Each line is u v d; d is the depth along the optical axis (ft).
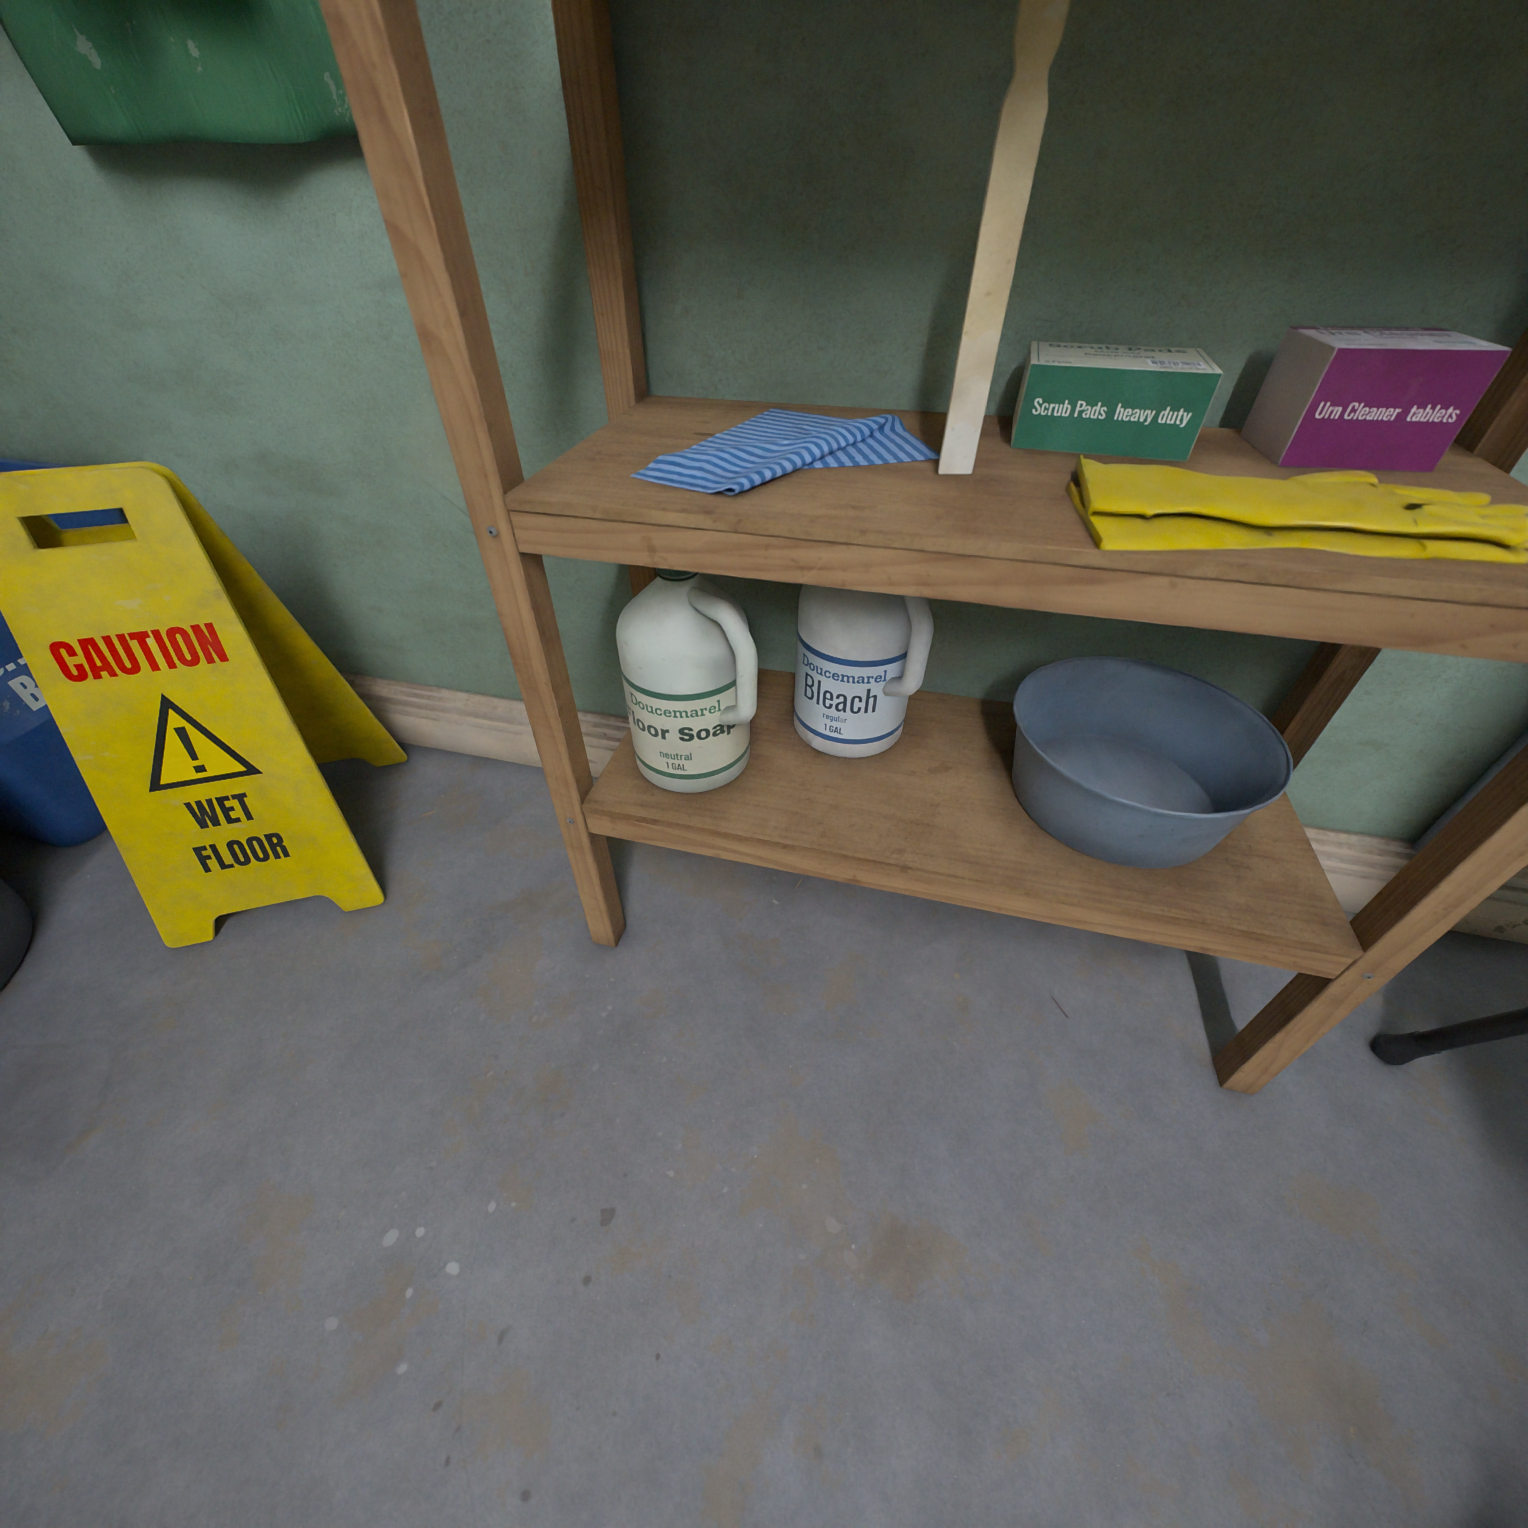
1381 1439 1.985
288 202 2.557
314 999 3.050
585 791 2.607
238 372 3.069
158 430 3.388
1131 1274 2.277
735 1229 2.379
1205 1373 2.092
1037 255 2.112
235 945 3.265
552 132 2.219
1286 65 1.752
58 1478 1.948
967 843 2.422
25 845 3.761
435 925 3.342
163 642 2.706
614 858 3.656
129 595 2.613
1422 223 1.871
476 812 3.925
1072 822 2.306
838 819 2.515
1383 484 1.675
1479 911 3.172
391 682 4.146
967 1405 2.041
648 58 2.046
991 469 1.922
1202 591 1.519
